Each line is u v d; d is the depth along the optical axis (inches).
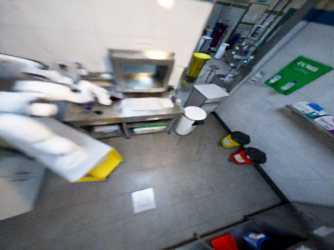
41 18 30.74
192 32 40.95
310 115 44.01
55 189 54.57
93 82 52.45
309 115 44.25
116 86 57.17
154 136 81.72
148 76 67.53
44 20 31.19
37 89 18.16
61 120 74.65
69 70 44.63
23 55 37.70
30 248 42.16
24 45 35.35
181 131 80.32
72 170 33.36
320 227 37.70
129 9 32.36
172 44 43.49
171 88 63.74
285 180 61.31
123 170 64.04
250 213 58.16
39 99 17.45
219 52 203.86
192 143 81.88
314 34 44.70
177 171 67.46
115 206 53.22
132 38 39.08
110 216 50.72
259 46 148.42
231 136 72.56
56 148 23.60
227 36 214.44
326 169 47.24
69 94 23.38
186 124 70.32
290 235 38.86
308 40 46.35
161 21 36.30
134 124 64.31
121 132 71.98
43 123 42.40
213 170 70.64
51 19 31.27
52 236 44.74
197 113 65.91
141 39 39.89
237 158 71.85
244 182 68.17
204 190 62.52
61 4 29.14
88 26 34.07
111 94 57.31
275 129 61.94
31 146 36.38
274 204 62.33
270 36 152.34
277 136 61.59
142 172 64.61
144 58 41.51
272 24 150.21
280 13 141.34
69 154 31.20
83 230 46.86
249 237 44.95
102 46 39.64
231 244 44.97
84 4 29.88
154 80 65.59
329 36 41.61
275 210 54.28
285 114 56.94
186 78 146.83
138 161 68.44
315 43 44.82
